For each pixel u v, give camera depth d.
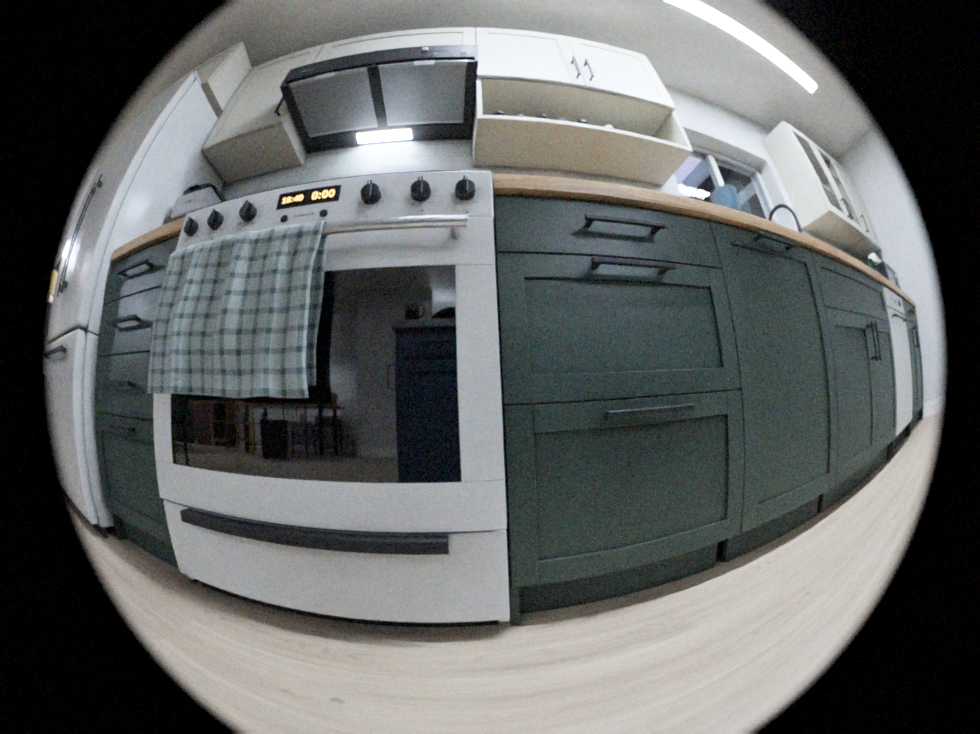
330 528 0.550
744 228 0.812
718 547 0.839
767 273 0.802
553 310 0.711
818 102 1.168
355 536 0.548
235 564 0.516
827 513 0.742
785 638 0.292
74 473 0.345
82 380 0.464
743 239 0.799
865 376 0.821
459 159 1.425
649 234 0.758
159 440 0.523
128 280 0.603
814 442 0.741
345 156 1.380
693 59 1.413
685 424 0.703
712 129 1.696
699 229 0.781
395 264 0.636
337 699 0.312
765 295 0.787
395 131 1.338
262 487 0.546
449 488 0.585
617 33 1.358
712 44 1.204
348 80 0.996
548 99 1.296
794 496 0.700
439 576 0.566
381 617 0.539
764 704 0.144
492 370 0.624
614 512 0.659
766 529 0.748
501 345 0.681
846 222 1.386
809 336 0.792
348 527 0.555
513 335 0.686
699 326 0.743
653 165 1.371
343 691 0.339
